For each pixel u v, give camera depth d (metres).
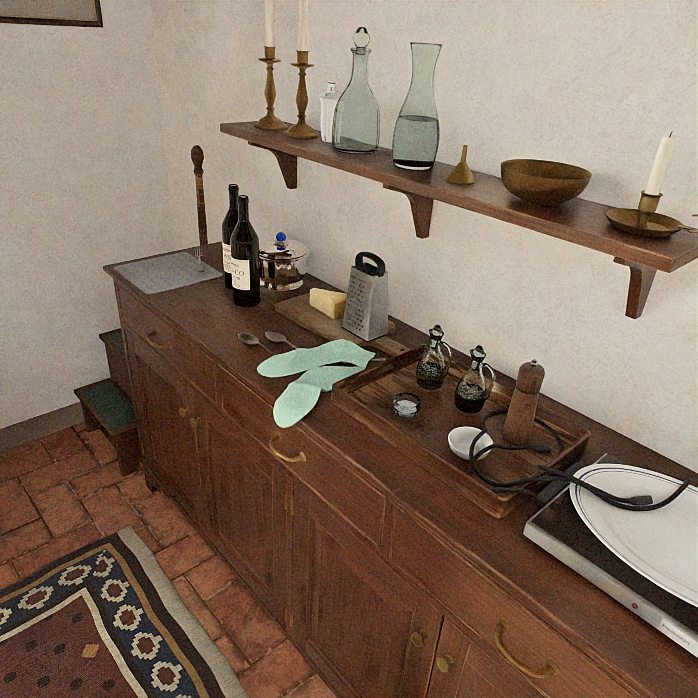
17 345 2.231
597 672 0.799
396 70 1.339
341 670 1.428
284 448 1.293
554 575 0.864
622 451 1.135
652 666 0.747
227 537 1.745
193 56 1.959
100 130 2.120
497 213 1.020
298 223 1.799
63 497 2.163
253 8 1.652
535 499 0.957
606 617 0.807
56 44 1.919
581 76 1.036
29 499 2.145
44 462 2.321
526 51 1.098
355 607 1.271
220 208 2.129
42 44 1.893
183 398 1.668
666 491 0.945
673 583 0.785
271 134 1.496
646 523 0.900
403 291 1.541
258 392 1.258
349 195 1.587
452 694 1.085
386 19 1.317
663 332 1.064
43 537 1.997
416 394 1.254
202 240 2.053
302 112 1.472
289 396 1.223
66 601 1.781
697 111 0.920
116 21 2.012
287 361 1.334
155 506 2.152
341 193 1.608
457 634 1.016
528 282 1.246
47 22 1.860
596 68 1.014
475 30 1.162
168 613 1.768
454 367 1.322
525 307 1.271
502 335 1.340
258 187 1.904
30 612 1.743
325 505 1.228
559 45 1.049
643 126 0.985
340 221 1.647
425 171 1.223
